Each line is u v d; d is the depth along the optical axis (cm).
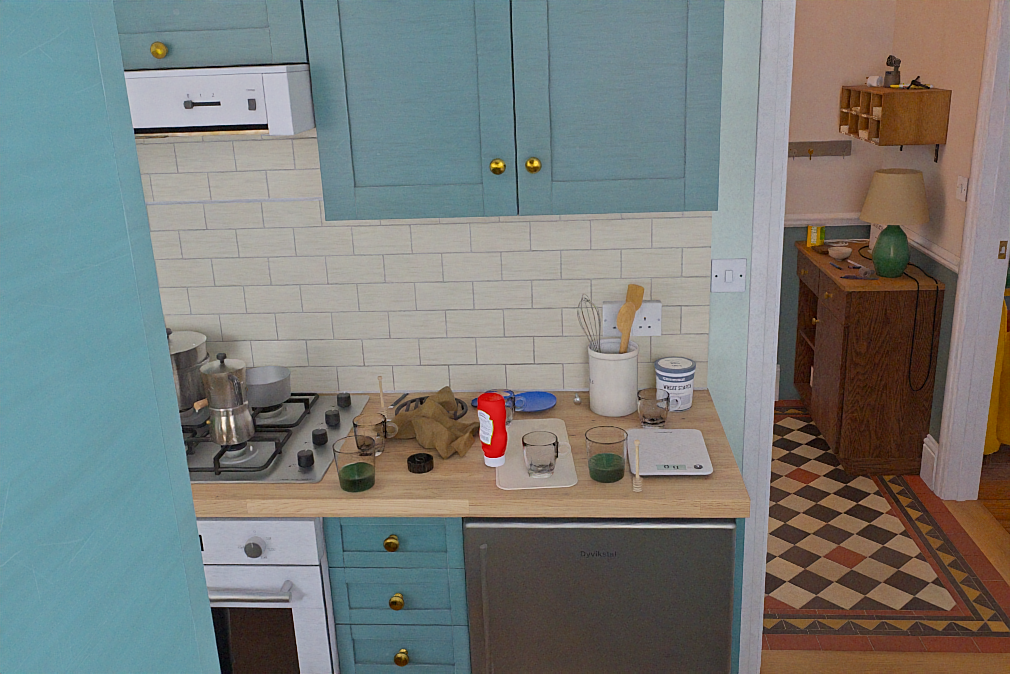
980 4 314.4
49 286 26.9
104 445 29.8
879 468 373.3
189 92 174.1
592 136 185.5
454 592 192.1
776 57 206.4
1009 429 366.2
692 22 176.7
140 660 32.0
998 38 301.4
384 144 189.1
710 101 180.9
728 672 188.6
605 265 224.6
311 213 226.1
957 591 295.4
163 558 33.9
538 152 186.5
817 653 268.0
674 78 180.8
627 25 178.5
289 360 238.6
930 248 356.7
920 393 362.0
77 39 28.6
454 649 196.5
